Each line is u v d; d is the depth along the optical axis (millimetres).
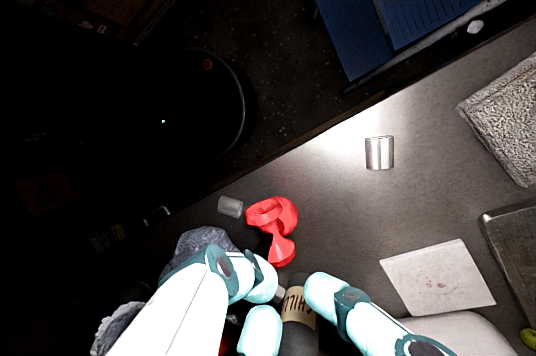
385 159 235
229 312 160
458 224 251
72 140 1627
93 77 535
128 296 434
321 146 273
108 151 1544
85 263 543
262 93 1077
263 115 1110
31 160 1505
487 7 332
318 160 279
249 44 1026
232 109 891
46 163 1543
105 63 526
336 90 971
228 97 881
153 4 970
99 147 1560
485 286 256
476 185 234
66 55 447
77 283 1419
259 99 1091
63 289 1351
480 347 235
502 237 226
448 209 250
